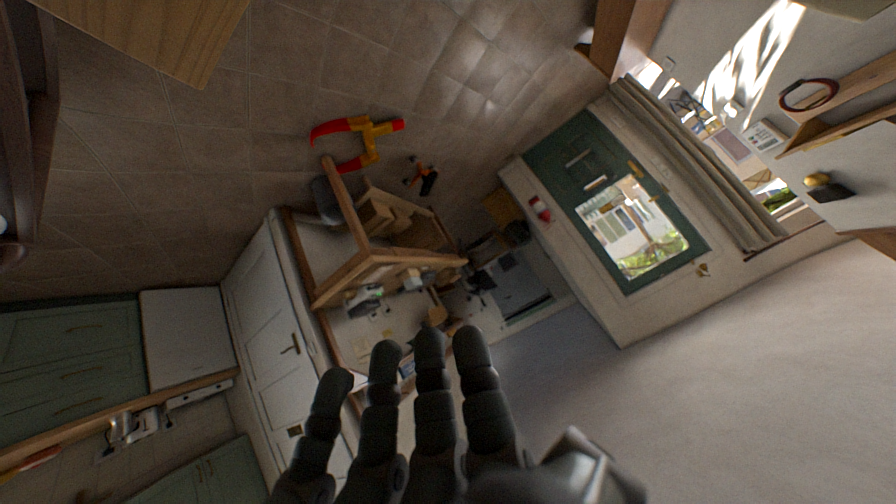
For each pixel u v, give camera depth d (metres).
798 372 0.957
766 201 2.780
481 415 0.061
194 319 1.633
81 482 1.152
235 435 1.797
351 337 1.527
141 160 0.862
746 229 1.733
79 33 0.555
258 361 1.639
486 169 2.717
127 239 1.109
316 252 1.700
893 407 0.743
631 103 2.169
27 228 0.390
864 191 0.867
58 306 1.148
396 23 0.971
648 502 0.850
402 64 1.167
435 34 1.101
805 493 0.656
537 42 1.425
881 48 0.689
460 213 3.560
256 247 1.671
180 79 0.223
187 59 0.212
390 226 2.121
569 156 2.566
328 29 0.865
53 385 1.007
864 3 0.623
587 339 3.010
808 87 0.825
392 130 1.459
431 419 0.069
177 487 1.230
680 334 1.864
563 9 1.269
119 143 0.772
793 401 0.870
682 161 2.021
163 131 0.830
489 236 6.017
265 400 1.591
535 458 1.509
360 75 1.111
